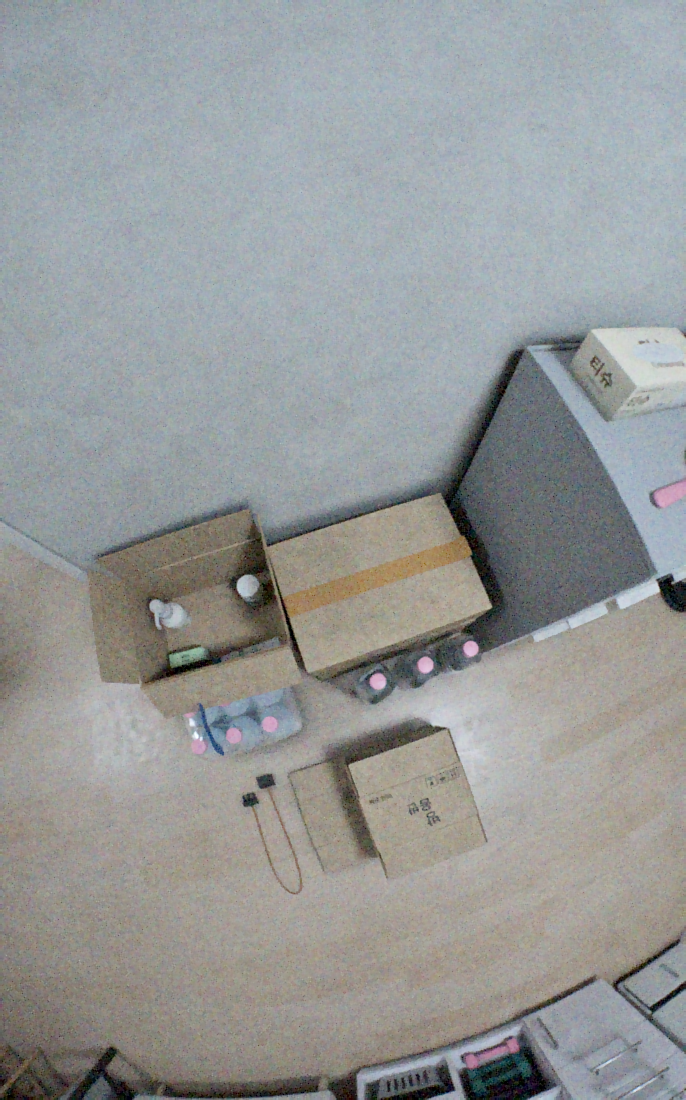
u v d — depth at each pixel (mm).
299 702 1224
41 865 1070
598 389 496
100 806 1135
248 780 1168
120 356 377
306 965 1023
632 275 416
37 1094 710
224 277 334
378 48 122
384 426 692
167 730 1199
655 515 477
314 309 413
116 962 994
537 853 1108
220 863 1105
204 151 194
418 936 1049
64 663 1243
